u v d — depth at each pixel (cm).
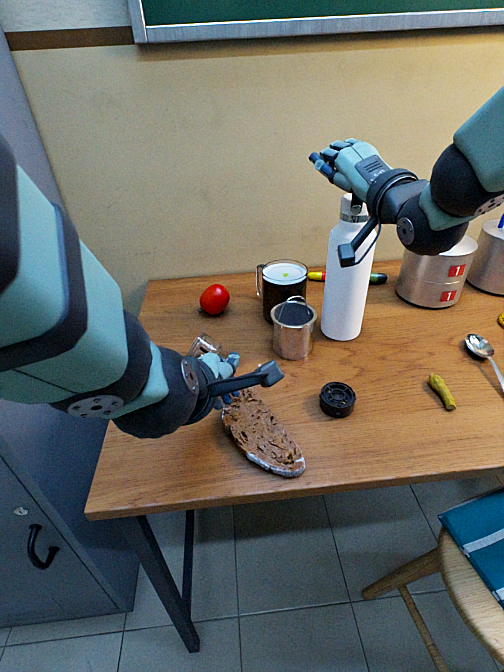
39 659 88.1
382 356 61.1
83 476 72.6
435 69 66.8
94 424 80.3
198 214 78.8
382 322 68.8
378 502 115.3
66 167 70.9
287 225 82.1
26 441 54.5
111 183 73.4
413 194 40.0
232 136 70.4
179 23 58.5
